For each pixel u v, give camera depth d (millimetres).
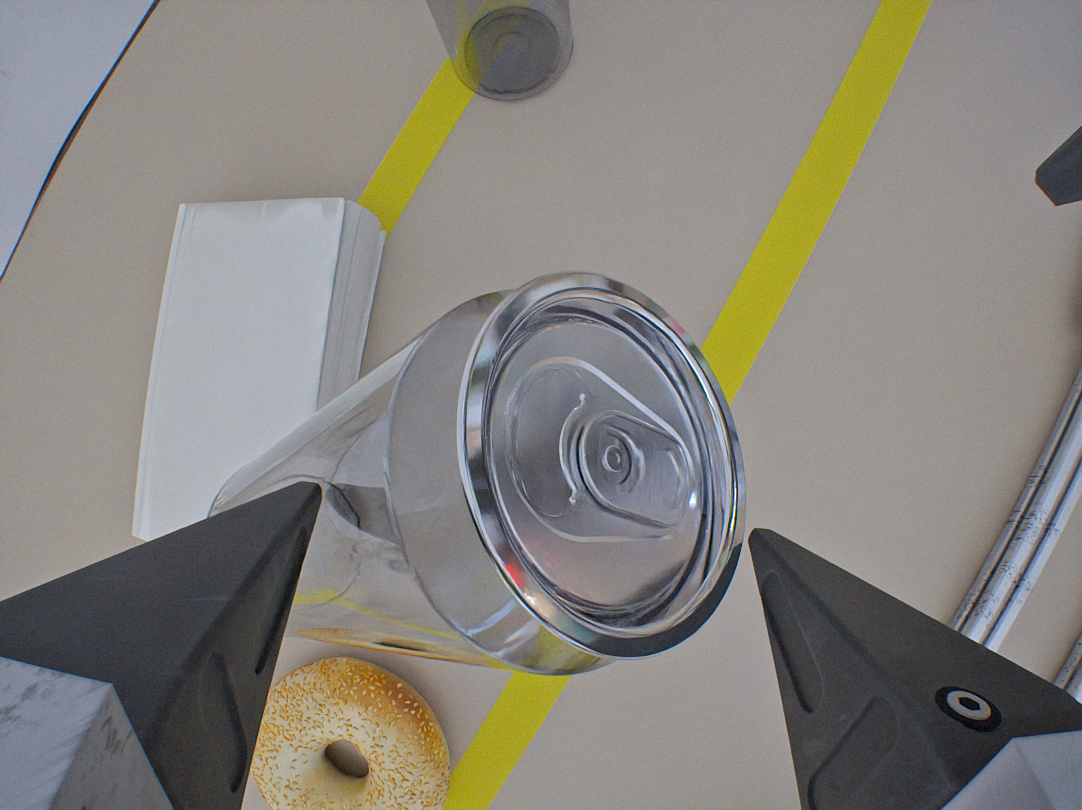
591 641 82
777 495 300
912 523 292
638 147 313
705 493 112
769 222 304
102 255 345
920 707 62
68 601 60
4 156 317
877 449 295
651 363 111
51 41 301
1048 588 282
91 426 341
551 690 308
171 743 51
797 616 91
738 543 106
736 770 297
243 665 71
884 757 65
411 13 329
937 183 296
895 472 294
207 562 74
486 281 319
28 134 325
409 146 326
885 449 295
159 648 56
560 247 315
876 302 298
